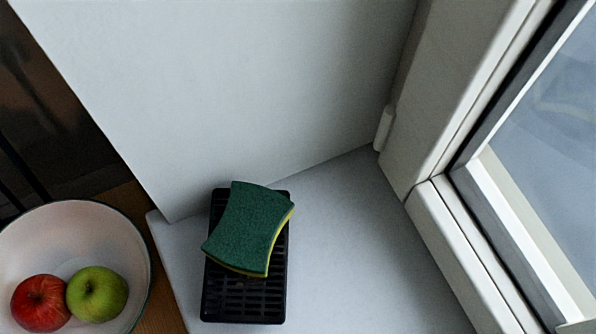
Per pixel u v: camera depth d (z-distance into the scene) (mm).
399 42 473
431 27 375
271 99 465
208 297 537
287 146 566
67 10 289
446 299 582
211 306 516
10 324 703
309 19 387
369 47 458
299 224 618
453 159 504
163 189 530
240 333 568
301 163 625
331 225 617
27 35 977
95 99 364
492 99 403
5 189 994
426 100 427
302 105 499
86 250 759
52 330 689
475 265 496
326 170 646
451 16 346
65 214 747
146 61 352
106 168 1486
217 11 339
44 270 747
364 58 471
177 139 457
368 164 649
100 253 757
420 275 593
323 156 635
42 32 294
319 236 612
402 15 436
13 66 1028
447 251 514
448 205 521
